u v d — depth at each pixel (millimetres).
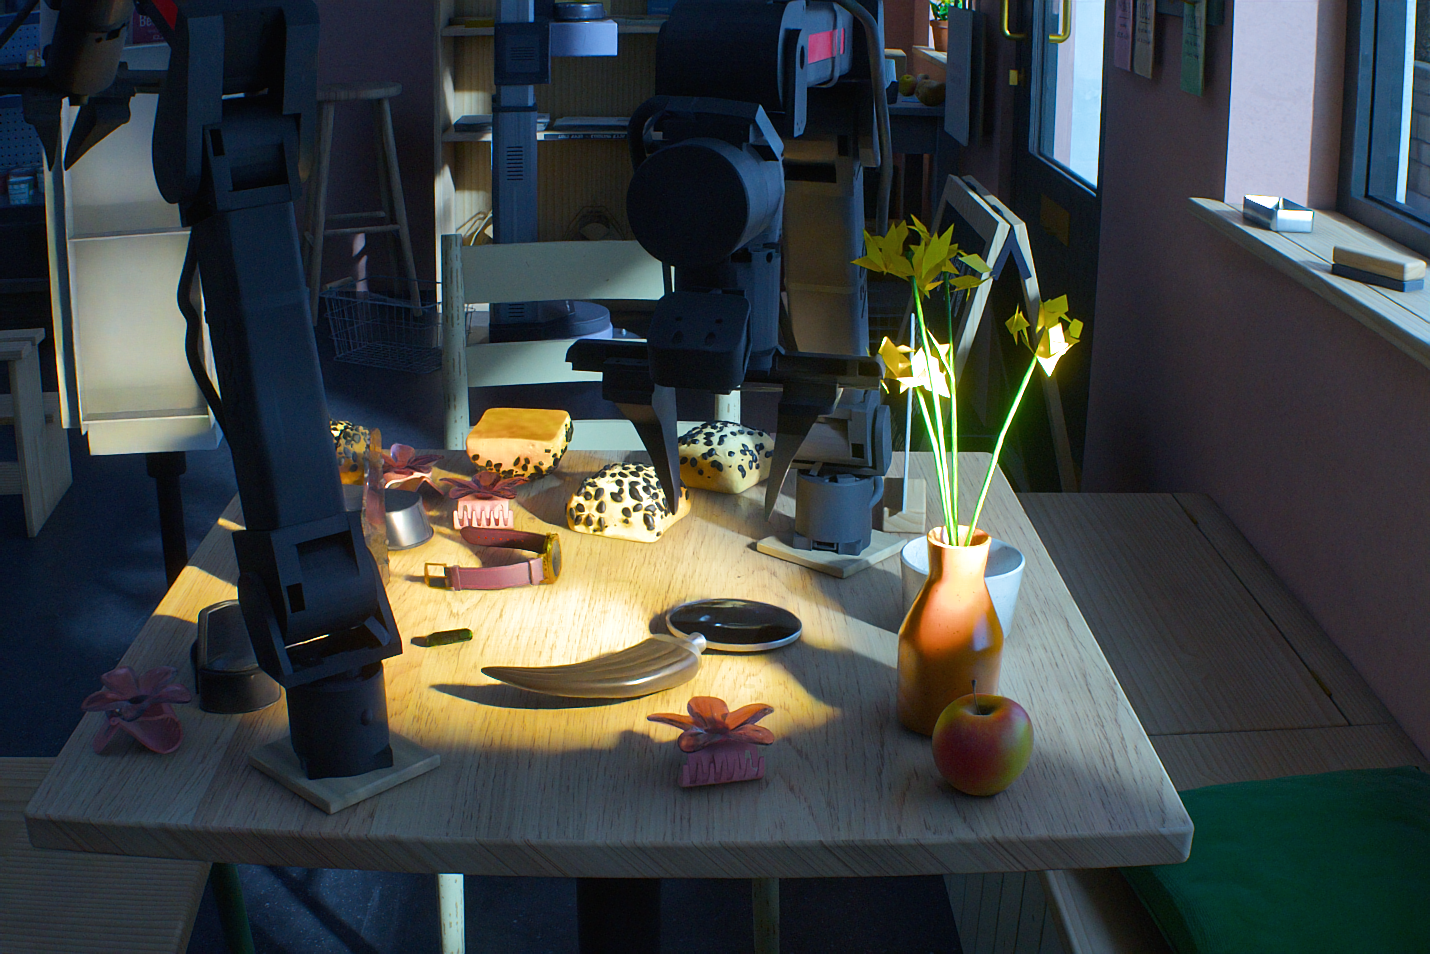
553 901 2118
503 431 1444
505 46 4191
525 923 2066
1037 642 1159
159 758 964
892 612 1208
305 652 944
